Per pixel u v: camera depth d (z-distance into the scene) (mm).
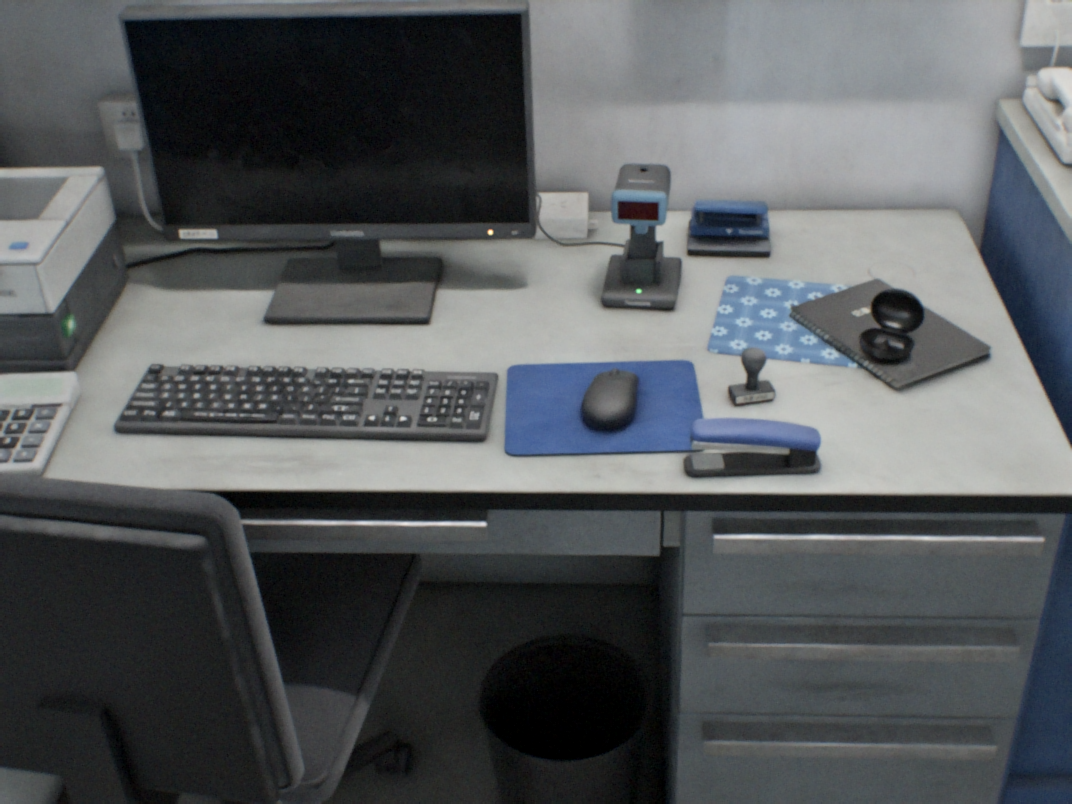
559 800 1821
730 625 1587
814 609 1570
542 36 1892
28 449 1521
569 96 1939
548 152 1989
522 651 1949
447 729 2173
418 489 1472
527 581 2459
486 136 1691
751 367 1556
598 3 1862
